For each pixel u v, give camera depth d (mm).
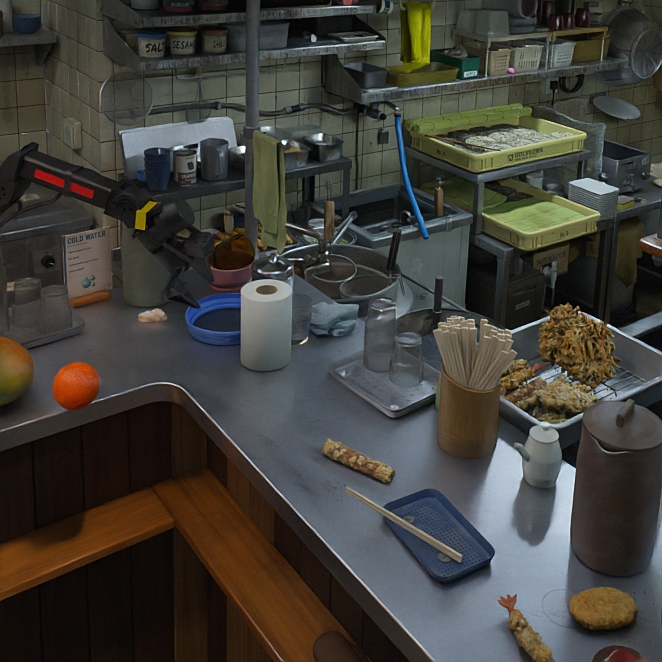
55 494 1753
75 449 1760
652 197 3859
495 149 3408
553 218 3462
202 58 2724
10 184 1759
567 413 1626
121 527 1757
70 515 1783
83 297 1976
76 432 1754
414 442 1540
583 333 1780
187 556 1980
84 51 2928
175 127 2997
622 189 3834
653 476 1232
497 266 3315
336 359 1753
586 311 3835
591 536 1258
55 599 1800
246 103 2134
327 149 3153
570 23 3860
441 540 1309
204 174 2910
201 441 1941
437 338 1507
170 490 1869
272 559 1692
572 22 3864
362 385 1695
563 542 1319
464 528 1333
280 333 1734
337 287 2707
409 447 1526
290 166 3054
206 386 1681
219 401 1635
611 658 1096
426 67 3562
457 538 1315
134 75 2885
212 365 1754
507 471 1475
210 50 2781
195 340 1846
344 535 1313
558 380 1703
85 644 1864
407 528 1310
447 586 1226
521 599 1210
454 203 3533
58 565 1653
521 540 1319
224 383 1694
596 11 4106
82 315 1928
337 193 3532
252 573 1655
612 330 1892
